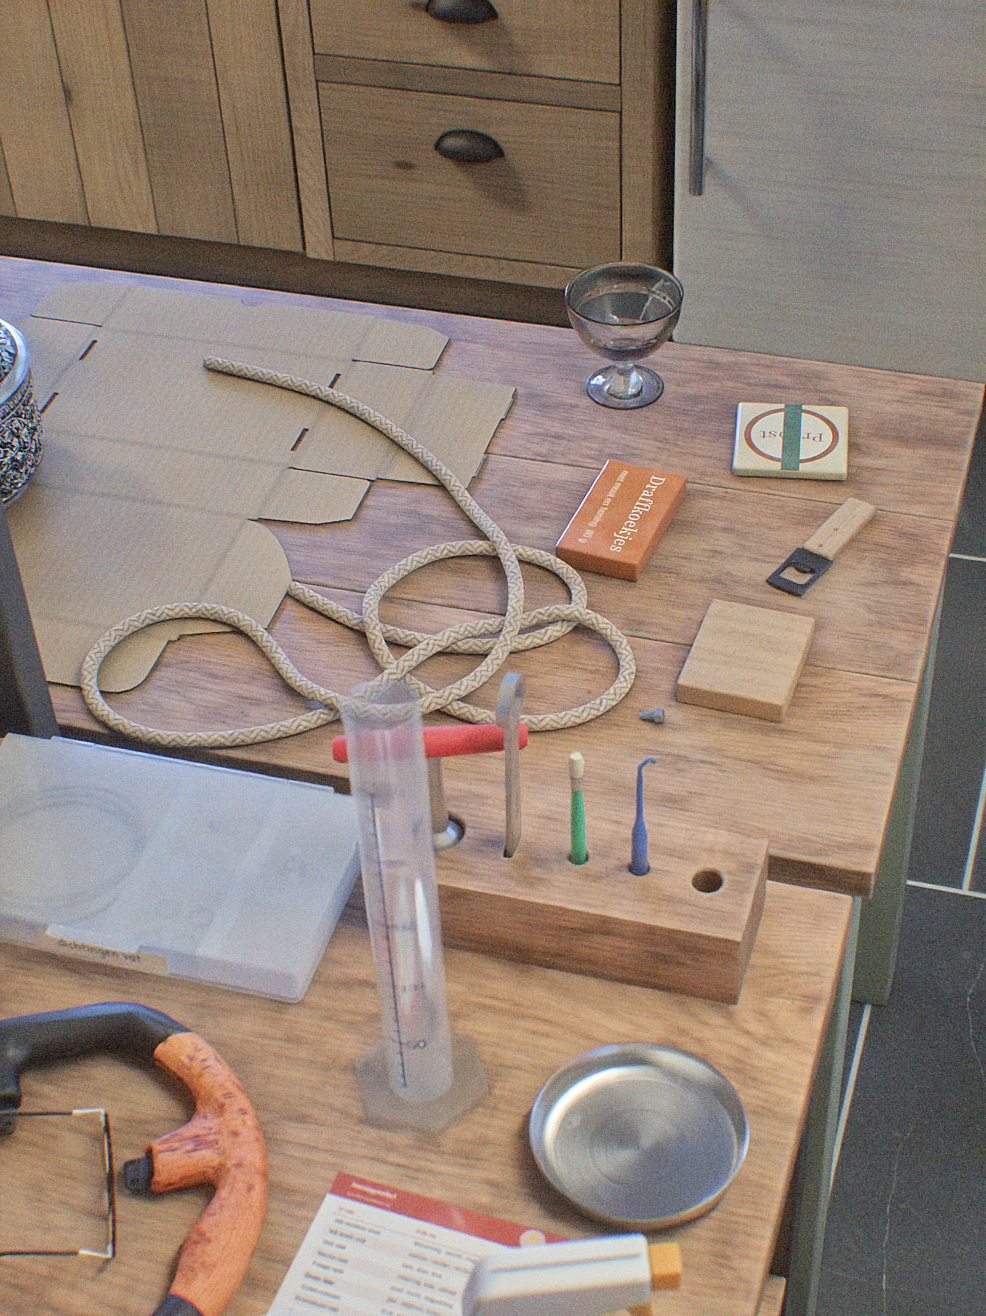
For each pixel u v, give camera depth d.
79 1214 1.251
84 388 1.952
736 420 1.885
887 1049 2.367
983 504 3.047
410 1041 1.253
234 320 2.023
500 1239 1.228
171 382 1.954
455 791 1.403
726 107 2.977
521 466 1.849
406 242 3.325
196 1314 1.174
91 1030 1.317
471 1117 1.291
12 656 1.539
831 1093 1.698
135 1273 1.222
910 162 2.955
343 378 1.949
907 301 3.101
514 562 1.722
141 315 2.035
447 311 3.452
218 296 2.054
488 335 1.994
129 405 1.931
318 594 1.721
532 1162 1.266
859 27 2.845
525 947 1.364
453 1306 1.198
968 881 2.540
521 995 1.357
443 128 3.172
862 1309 2.136
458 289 3.419
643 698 1.635
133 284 2.081
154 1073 1.323
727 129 2.999
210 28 3.169
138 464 1.867
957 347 3.129
